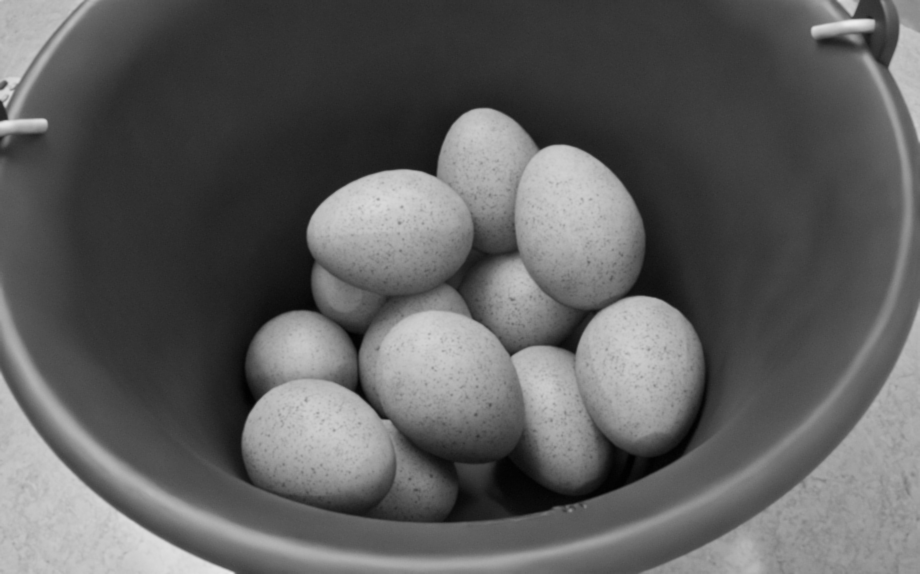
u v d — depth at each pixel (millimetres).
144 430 204
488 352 349
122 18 301
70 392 198
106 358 236
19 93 262
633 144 403
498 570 166
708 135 355
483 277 425
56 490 422
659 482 189
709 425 319
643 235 374
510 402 352
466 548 172
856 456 419
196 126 355
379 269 373
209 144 366
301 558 168
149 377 284
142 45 311
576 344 463
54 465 431
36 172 255
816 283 248
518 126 412
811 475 415
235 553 170
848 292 218
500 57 407
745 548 395
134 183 319
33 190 250
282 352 384
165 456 194
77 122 280
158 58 320
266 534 172
